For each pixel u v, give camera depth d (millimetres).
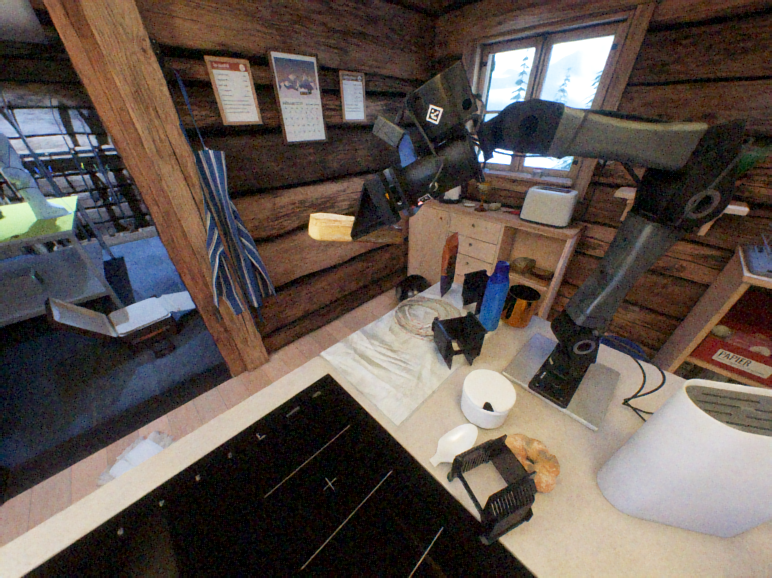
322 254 1870
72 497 1181
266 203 1465
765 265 1037
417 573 336
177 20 981
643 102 1258
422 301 833
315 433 489
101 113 930
